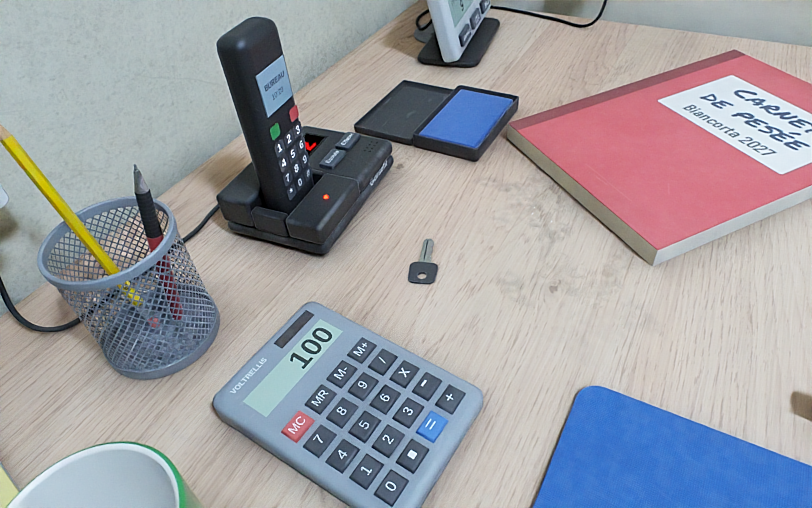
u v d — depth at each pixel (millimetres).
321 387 353
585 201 484
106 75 478
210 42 562
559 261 443
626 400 348
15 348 420
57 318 439
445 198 511
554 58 691
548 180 518
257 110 399
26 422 373
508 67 683
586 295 416
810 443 324
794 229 449
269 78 398
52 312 444
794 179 465
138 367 396
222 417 355
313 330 387
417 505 306
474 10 716
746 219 448
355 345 375
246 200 458
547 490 312
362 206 511
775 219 459
